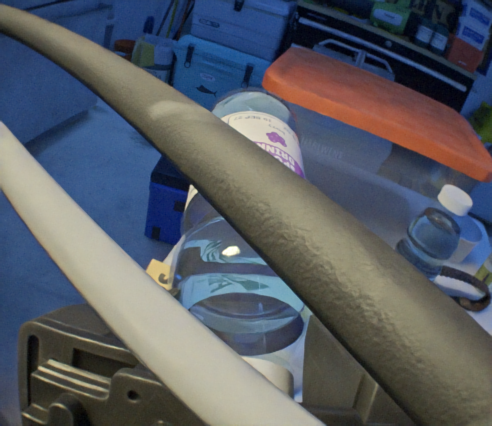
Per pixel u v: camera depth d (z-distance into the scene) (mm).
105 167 1901
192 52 2460
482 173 496
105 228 1567
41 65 1594
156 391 67
